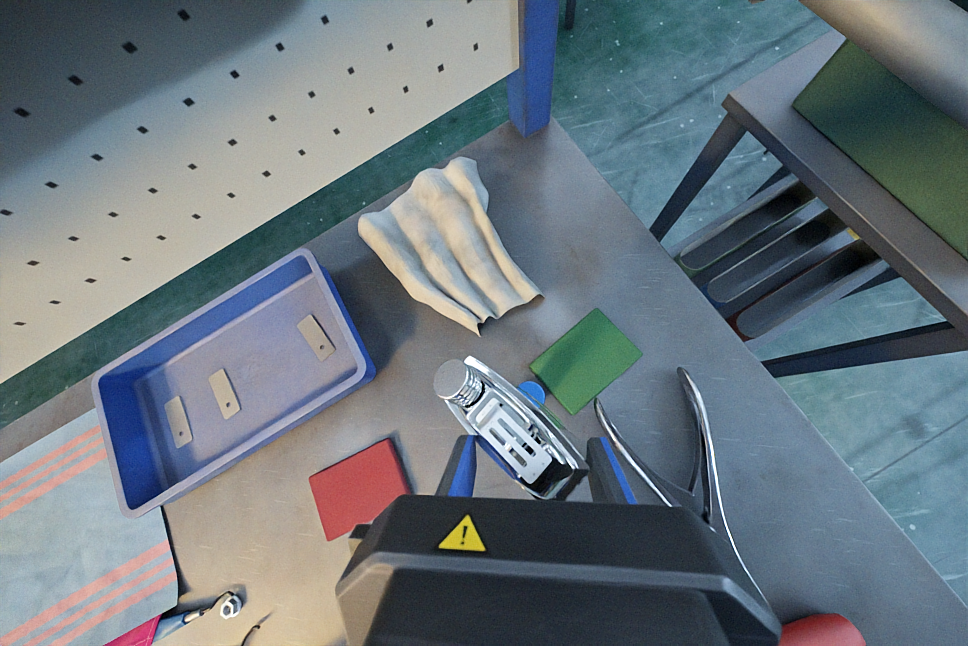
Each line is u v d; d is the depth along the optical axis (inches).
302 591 14.09
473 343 15.53
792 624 11.44
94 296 13.05
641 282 15.16
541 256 16.05
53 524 16.11
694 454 13.35
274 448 15.63
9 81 7.68
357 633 4.05
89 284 12.56
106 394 15.70
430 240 15.96
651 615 3.06
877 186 15.92
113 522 15.74
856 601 11.70
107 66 8.26
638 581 3.32
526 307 15.59
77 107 8.58
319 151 12.85
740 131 19.26
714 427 13.48
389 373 15.72
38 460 16.99
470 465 6.39
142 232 11.98
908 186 14.96
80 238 11.12
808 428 13.05
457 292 14.95
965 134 12.78
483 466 14.27
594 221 16.11
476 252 15.29
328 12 9.57
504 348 15.29
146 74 8.73
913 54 10.76
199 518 15.34
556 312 15.35
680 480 13.21
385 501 14.13
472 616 3.14
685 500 13.04
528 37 12.95
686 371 13.43
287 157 12.41
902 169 14.83
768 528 12.50
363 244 17.47
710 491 12.33
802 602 11.88
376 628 3.11
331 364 16.03
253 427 15.83
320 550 14.36
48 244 10.79
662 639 2.88
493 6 11.72
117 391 16.21
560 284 15.62
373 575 3.73
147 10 7.86
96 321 14.01
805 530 12.34
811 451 12.87
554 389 14.26
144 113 9.34
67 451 16.89
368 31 10.44
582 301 15.31
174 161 10.67
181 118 9.85
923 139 13.80
